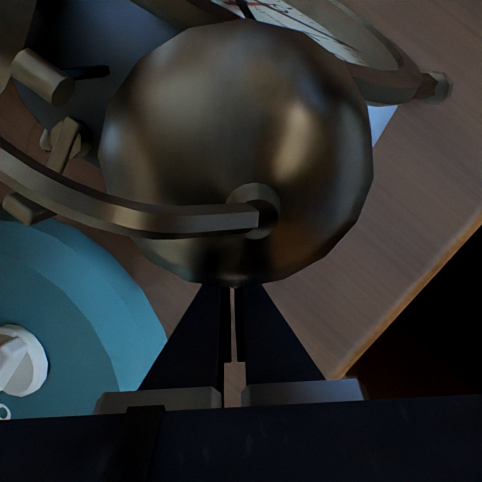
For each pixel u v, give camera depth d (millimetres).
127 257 314
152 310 310
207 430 119
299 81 140
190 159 139
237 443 115
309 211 147
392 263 270
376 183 265
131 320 300
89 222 117
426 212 261
